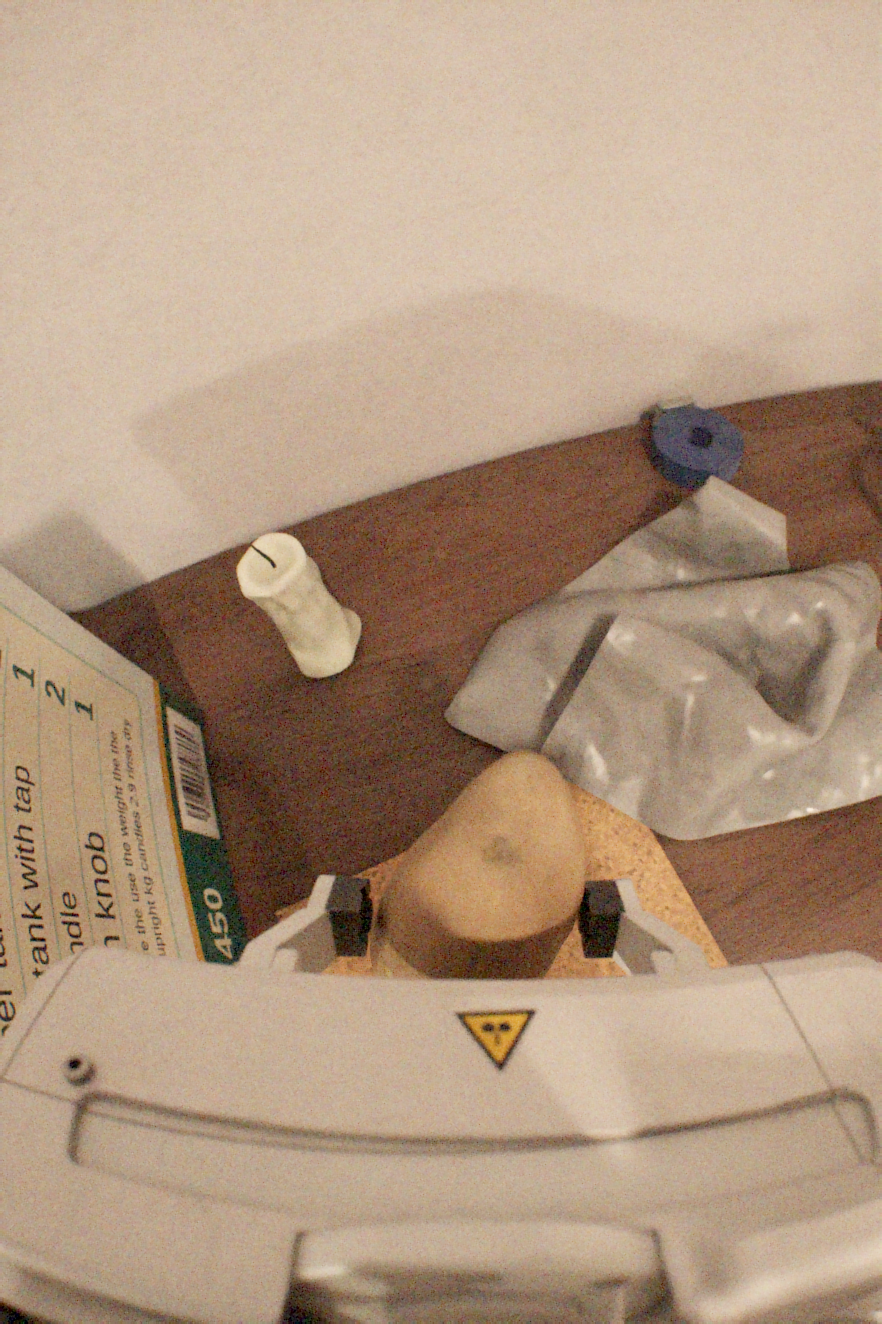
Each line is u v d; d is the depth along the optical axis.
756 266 0.384
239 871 0.367
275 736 0.404
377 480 0.490
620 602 0.372
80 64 0.133
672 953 0.132
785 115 0.260
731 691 0.325
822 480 0.472
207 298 0.287
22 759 0.203
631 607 0.367
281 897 0.360
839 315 0.449
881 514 0.456
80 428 0.323
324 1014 0.100
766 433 0.496
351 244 0.292
